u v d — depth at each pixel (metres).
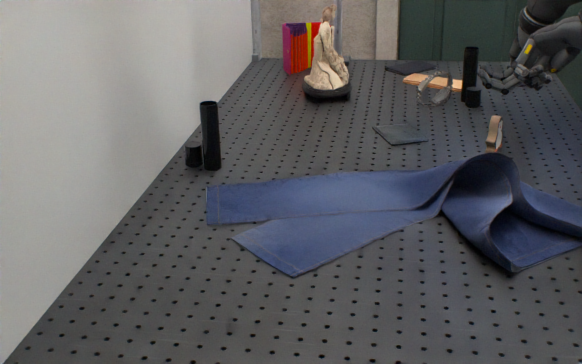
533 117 1.358
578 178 1.090
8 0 0.692
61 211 0.819
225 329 0.753
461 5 2.491
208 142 1.134
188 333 0.748
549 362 0.690
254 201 1.037
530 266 0.853
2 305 0.703
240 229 0.962
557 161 1.155
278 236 0.936
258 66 1.763
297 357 0.707
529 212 0.927
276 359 0.705
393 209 0.997
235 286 0.830
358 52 2.615
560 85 1.549
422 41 2.561
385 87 1.568
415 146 1.232
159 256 0.900
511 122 1.335
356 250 0.902
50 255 0.797
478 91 1.405
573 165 1.138
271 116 1.402
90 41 0.877
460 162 1.013
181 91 1.246
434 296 0.801
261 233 0.945
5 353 0.712
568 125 1.312
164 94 1.157
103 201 0.934
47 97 0.776
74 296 0.819
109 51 0.934
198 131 1.331
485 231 0.856
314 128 1.331
